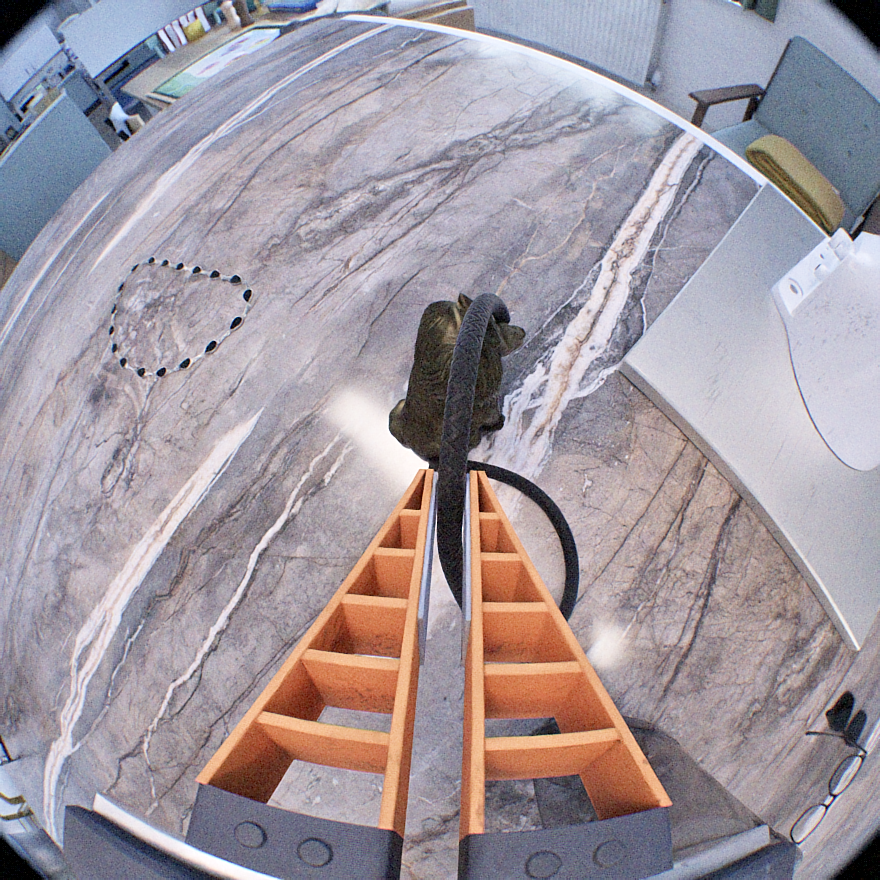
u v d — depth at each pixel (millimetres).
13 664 220
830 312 166
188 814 182
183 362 264
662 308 243
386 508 229
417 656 75
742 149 810
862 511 178
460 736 194
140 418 261
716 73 973
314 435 243
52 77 1665
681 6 747
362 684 65
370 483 233
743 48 728
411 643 66
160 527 239
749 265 228
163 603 226
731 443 202
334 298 265
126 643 221
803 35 391
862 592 164
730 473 204
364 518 229
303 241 281
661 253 253
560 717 69
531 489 217
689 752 173
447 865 167
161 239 308
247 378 257
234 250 288
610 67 1303
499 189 277
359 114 322
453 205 276
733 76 914
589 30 1159
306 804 186
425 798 185
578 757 53
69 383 282
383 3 572
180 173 336
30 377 296
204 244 296
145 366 272
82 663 218
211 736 202
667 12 834
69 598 233
